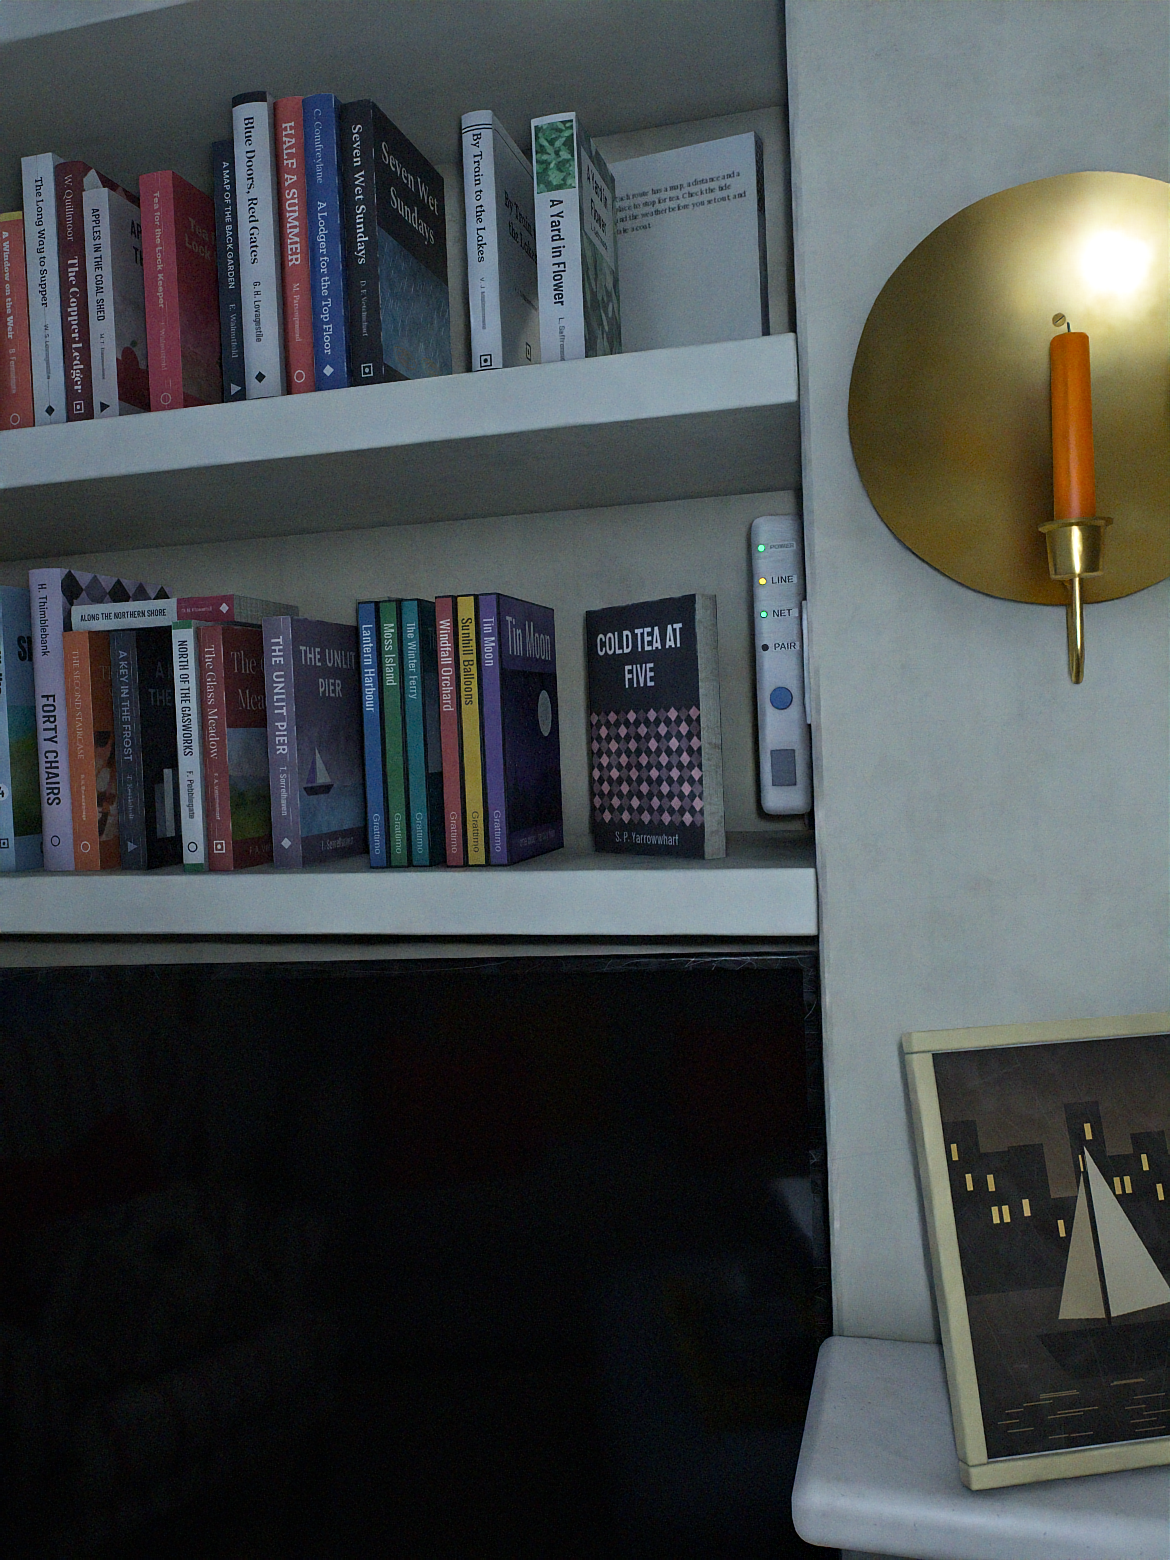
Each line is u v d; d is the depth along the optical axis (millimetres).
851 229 770
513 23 930
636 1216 860
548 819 971
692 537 1106
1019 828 757
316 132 893
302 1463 893
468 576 1163
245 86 1003
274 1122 887
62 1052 903
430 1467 882
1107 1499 612
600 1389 867
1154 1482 623
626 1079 858
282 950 1228
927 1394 714
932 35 753
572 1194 865
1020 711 754
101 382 955
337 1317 887
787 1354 852
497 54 972
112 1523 911
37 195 967
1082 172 700
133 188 1176
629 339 983
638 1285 862
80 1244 907
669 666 885
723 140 949
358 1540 890
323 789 966
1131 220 703
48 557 1278
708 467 972
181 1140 895
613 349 939
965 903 767
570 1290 867
